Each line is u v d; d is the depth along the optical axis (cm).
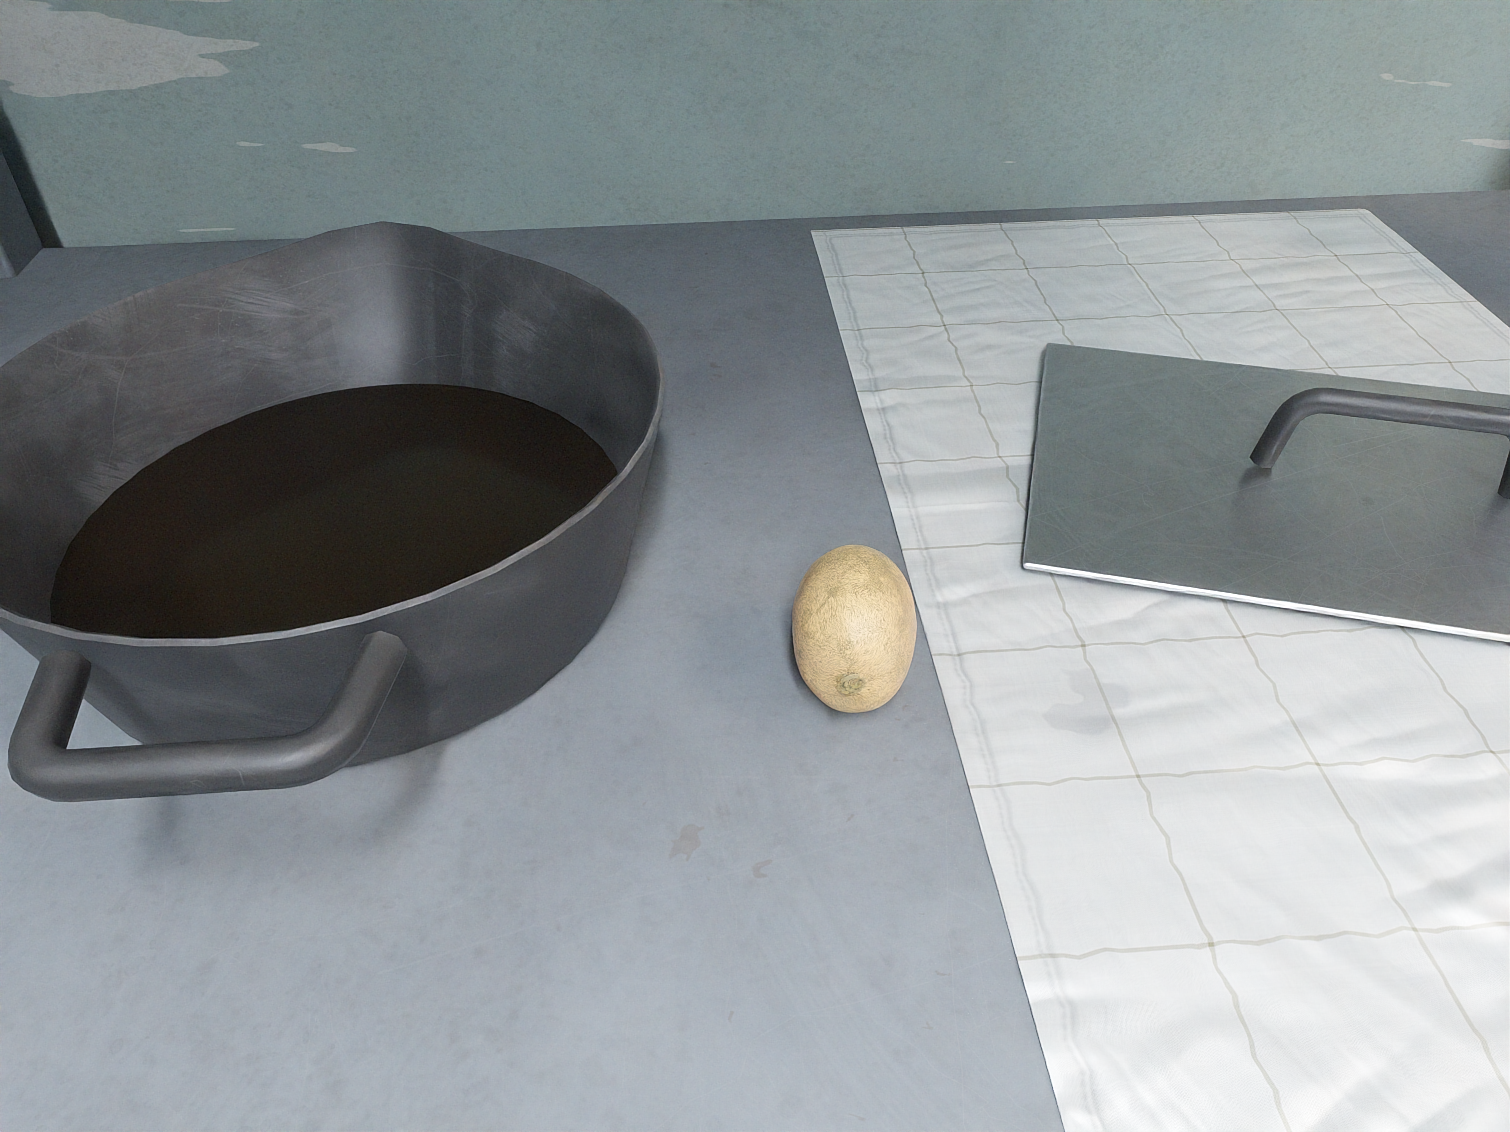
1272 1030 28.0
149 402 43.4
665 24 60.4
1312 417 47.5
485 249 45.2
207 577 38.6
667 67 61.9
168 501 41.9
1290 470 44.7
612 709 36.5
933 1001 28.8
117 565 39.1
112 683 30.5
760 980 29.3
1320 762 34.4
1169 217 64.7
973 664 37.7
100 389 41.7
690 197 66.7
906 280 59.0
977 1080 27.3
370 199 65.3
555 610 34.1
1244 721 35.7
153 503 41.8
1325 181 69.1
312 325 46.7
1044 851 32.1
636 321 40.5
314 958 29.9
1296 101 65.7
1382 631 38.8
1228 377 50.0
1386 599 38.9
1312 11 62.6
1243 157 67.7
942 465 46.4
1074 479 44.3
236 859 32.2
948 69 63.1
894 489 45.1
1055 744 35.1
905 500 44.6
